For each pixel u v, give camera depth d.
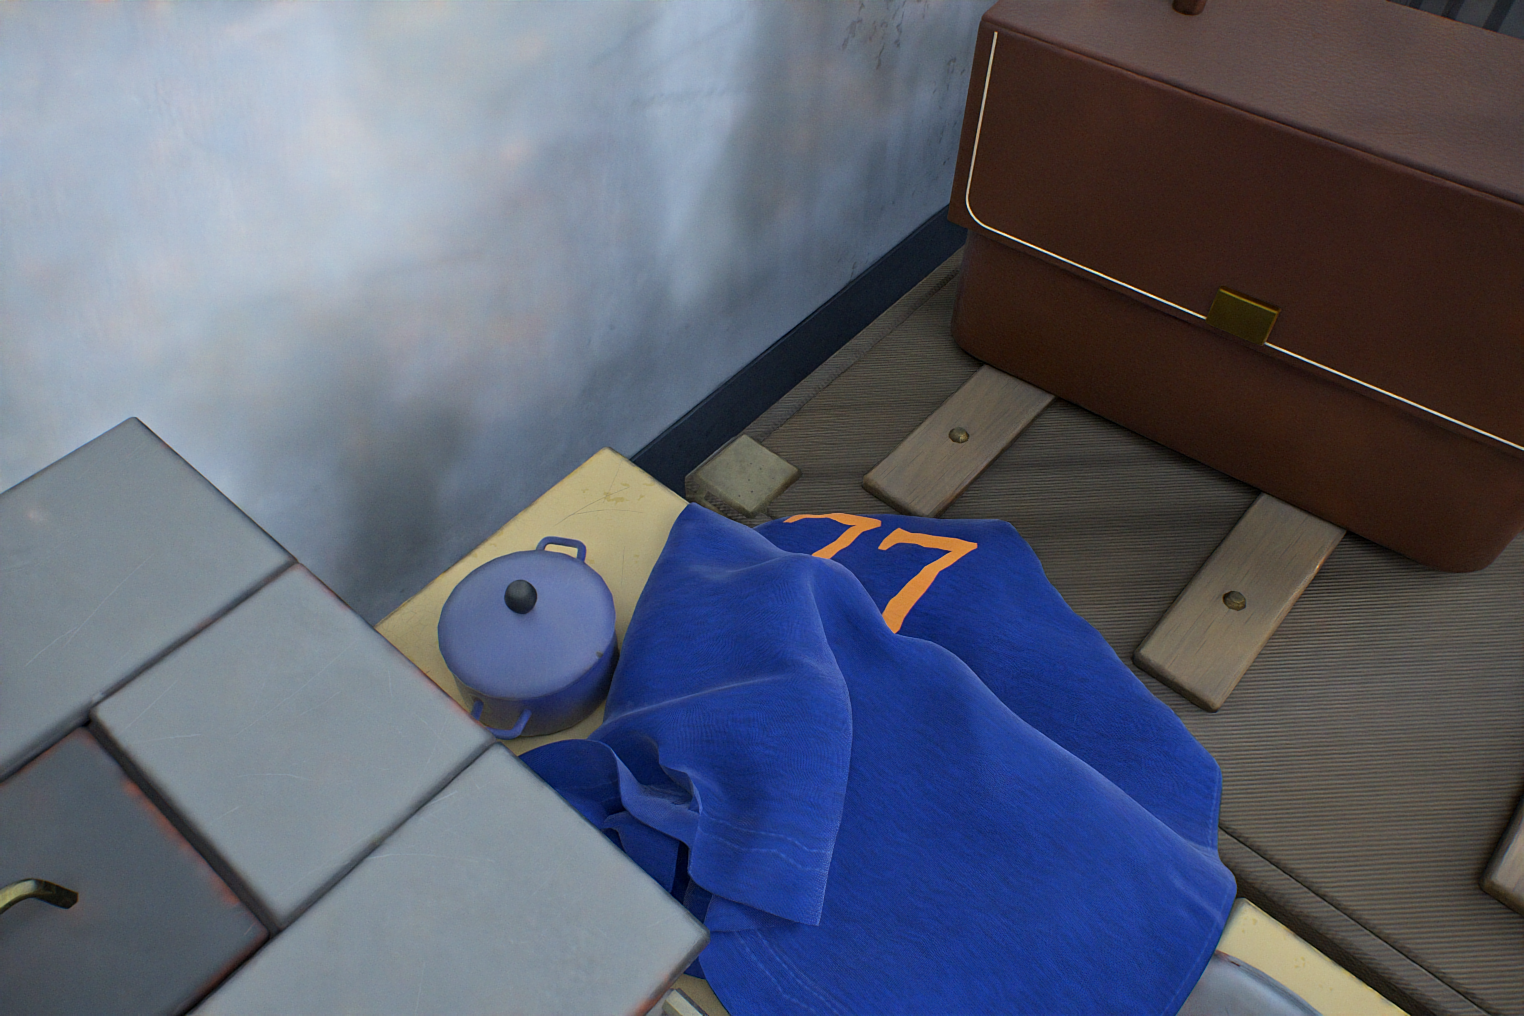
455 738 0.220
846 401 0.576
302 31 0.415
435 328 0.543
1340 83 0.422
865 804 0.379
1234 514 0.535
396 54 0.448
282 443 0.509
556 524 0.452
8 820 0.211
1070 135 0.460
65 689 0.226
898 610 0.482
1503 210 0.386
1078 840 0.362
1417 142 0.400
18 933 0.199
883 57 0.716
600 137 0.560
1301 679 0.482
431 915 0.200
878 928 0.350
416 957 0.196
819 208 0.752
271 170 0.435
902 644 0.405
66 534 0.249
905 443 0.547
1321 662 0.487
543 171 0.543
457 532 0.639
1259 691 0.479
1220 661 0.477
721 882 0.336
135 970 0.195
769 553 0.433
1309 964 0.353
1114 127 0.446
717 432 0.808
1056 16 0.449
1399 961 0.414
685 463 0.796
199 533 0.249
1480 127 0.406
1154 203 0.457
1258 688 0.479
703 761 0.362
